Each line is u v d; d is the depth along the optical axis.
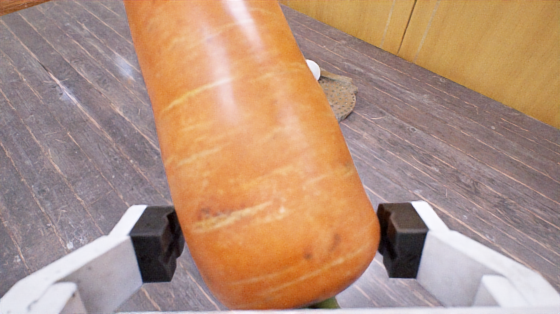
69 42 0.733
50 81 0.638
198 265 0.087
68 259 0.074
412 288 0.386
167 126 0.084
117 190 0.472
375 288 0.385
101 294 0.079
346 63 0.693
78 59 0.689
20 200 0.458
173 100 0.082
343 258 0.076
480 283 0.074
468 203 0.465
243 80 0.079
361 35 0.856
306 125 0.081
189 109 0.079
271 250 0.073
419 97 0.621
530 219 0.449
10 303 0.062
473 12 0.633
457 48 0.695
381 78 0.660
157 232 0.085
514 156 0.526
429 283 0.087
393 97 0.620
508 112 0.596
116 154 0.517
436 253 0.083
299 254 0.073
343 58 0.705
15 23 0.786
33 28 0.771
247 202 0.075
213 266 0.079
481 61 0.674
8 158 0.508
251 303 0.077
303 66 0.090
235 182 0.076
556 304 0.061
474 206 0.462
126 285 0.085
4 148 0.522
